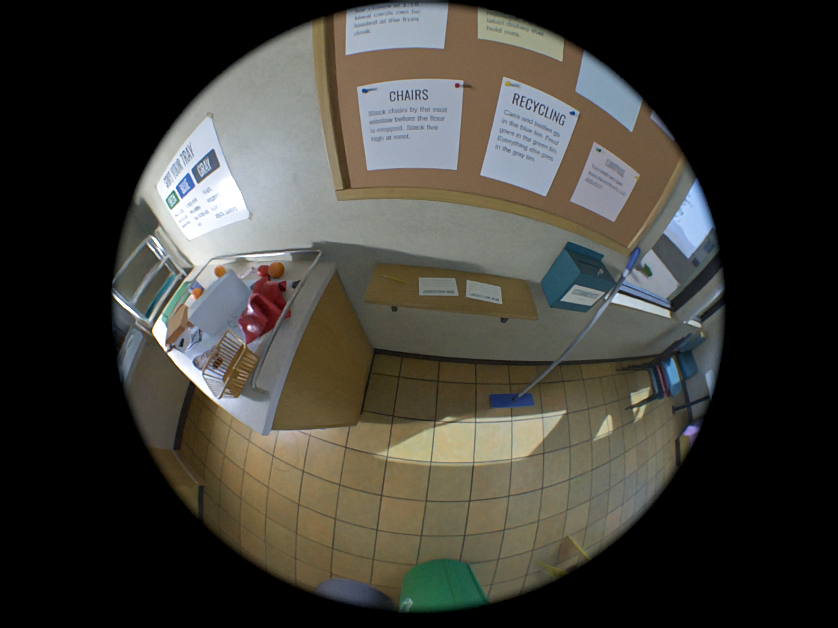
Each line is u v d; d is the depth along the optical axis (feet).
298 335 1.412
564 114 0.479
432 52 0.346
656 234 0.787
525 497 2.250
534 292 2.025
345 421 2.573
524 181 0.985
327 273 1.846
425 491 2.587
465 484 2.662
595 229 1.091
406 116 0.736
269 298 1.411
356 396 3.145
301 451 2.867
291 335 1.369
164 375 1.766
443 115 0.713
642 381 3.452
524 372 4.278
